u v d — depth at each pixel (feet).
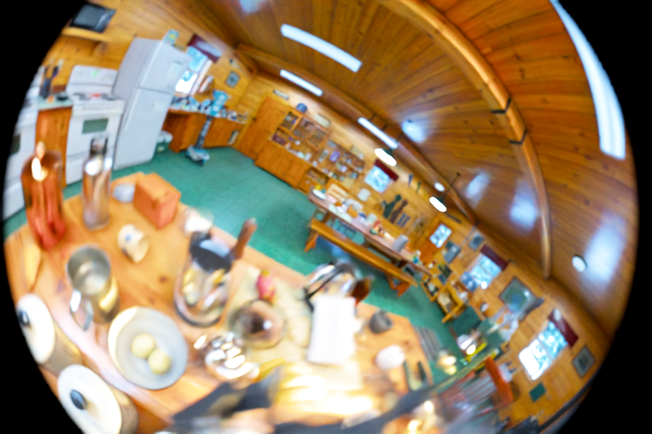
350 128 17.250
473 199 10.970
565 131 1.074
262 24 5.407
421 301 12.585
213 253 1.122
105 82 2.170
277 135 16.768
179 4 2.494
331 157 17.655
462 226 16.253
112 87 2.758
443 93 4.396
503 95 2.182
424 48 3.063
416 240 22.286
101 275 0.652
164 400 0.476
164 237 1.628
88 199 0.724
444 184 12.958
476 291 11.330
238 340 1.030
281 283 2.326
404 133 10.795
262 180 14.504
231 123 13.905
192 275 0.981
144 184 1.451
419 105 6.312
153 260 1.321
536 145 2.390
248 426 0.669
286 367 0.344
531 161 2.723
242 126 16.473
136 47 2.325
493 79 2.072
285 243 8.897
